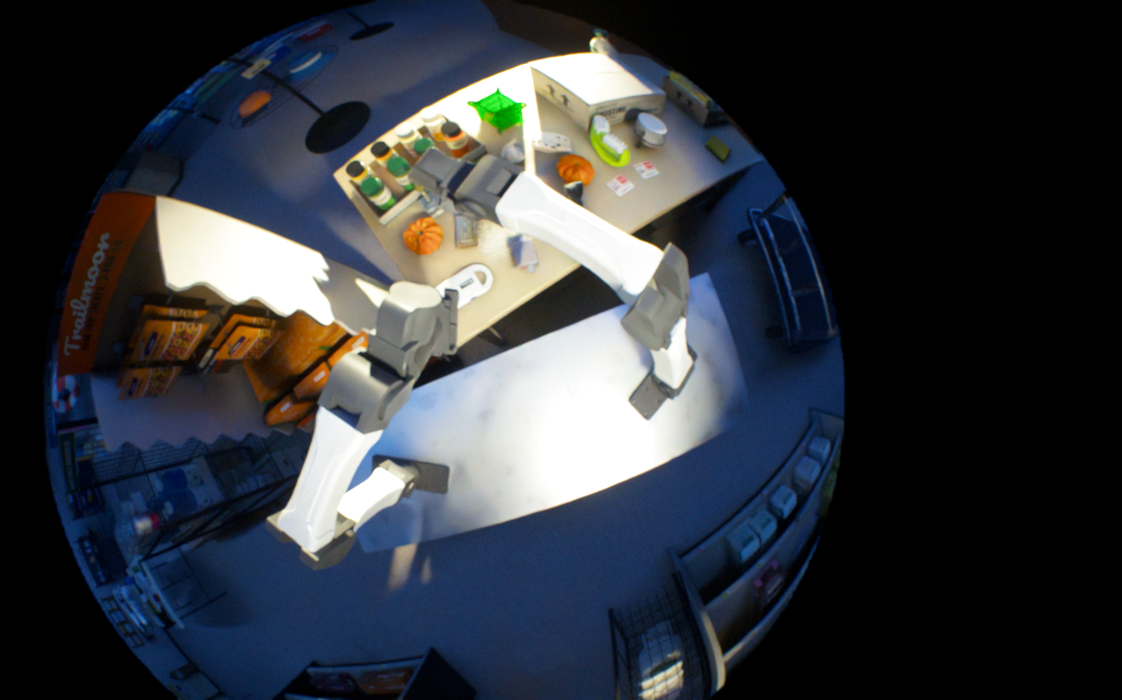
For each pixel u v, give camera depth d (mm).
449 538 1568
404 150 704
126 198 248
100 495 3649
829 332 401
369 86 1506
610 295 1286
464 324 704
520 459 765
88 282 294
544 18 658
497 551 1506
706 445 1195
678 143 499
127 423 560
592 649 1389
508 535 1486
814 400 899
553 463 745
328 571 1806
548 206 318
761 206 901
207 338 819
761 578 622
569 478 736
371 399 351
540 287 655
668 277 303
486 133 648
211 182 1967
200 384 867
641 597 1307
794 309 703
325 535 406
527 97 603
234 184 1865
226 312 787
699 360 626
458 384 793
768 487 972
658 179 544
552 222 320
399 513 862
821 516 447
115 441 502
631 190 571
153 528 672
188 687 2646
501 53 1237
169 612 1529
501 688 1560
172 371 636
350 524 487
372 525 889
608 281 339
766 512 889
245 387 1049
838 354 670
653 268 287
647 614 1295
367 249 1576
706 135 448
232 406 953
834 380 751
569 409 727
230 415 928
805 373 931
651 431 674
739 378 591
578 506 1388
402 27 1373
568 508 1401
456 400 797
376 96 1498
